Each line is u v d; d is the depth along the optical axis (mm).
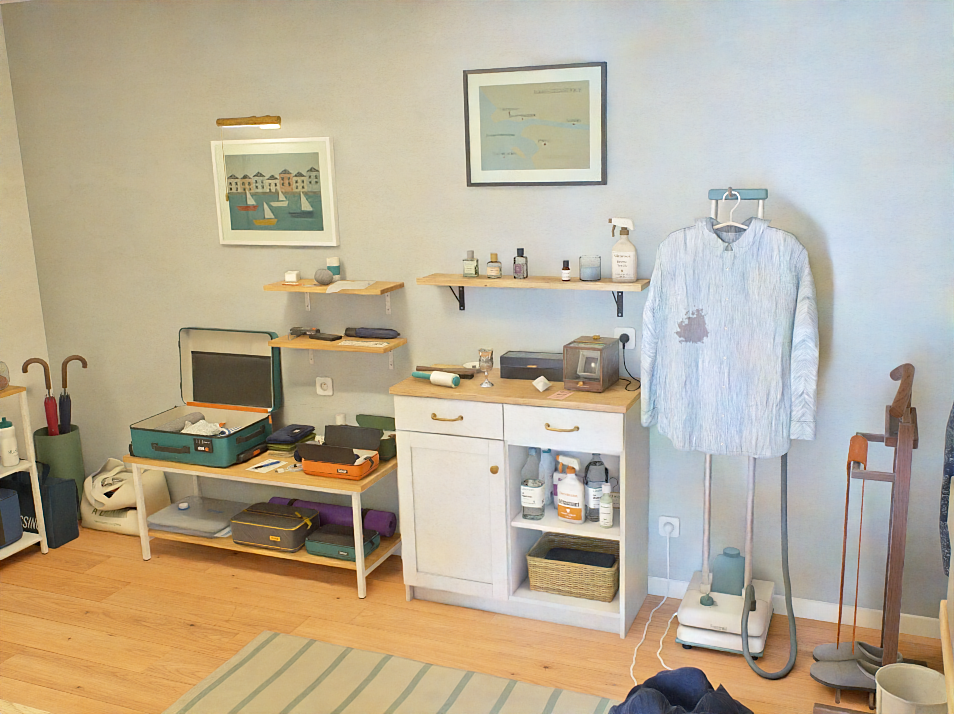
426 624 3706
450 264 3921
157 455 4143
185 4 4136
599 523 3596
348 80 3916
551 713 3100
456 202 3850
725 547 3732
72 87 4474
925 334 3284
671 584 3842
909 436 2759
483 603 3792
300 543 4086
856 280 3331
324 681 3328
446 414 3611
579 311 3750
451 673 3343
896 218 3239
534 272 3787
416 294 4012
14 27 4529
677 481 3748
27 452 4353
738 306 3090
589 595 3636
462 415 3585
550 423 3452
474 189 3808
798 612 3663
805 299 2984
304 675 3369
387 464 4022
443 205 3875
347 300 4150
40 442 4730
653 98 3461
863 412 3420
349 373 4229
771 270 3023
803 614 3657
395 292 4049
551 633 3608
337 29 3885
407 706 3165
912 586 3488
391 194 3955
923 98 3129
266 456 4176
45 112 4570
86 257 4671
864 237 3291
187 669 3444
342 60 3906
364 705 3179
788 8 3225
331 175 4010
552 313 3796
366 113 3917
